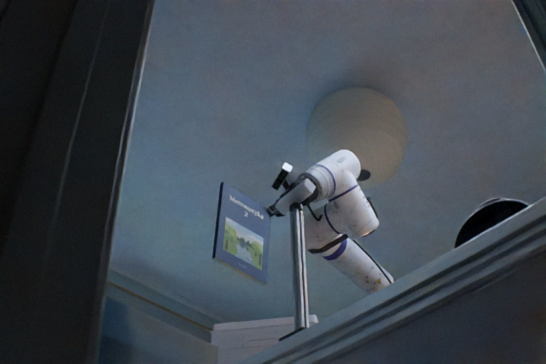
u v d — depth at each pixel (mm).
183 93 2888
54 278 409
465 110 2988
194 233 3576
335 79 2851
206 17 2611
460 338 1187
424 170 3266
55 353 382
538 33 1118
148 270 3811
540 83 2873
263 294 4006
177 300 3992
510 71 2825
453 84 2878
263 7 2584
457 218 3538
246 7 2582
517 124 3053
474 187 3363
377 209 3468
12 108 450
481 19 2630
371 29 2668
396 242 3672
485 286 1000
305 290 1311
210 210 3444
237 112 2974
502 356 1249
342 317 1141
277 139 3097
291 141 3108
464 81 2866
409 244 3689
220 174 3255
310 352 1175
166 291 3950
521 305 1115
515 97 2933
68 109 472
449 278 1028
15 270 376
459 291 1006
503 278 986
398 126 2660
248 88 2877
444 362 1253
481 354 1238
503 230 981
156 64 2770
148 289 3876
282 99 2926
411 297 1066
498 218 1254
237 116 2991
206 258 3737
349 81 2860
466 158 3211
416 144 3137
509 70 2821
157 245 3646
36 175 422
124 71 559
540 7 1128
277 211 1932
